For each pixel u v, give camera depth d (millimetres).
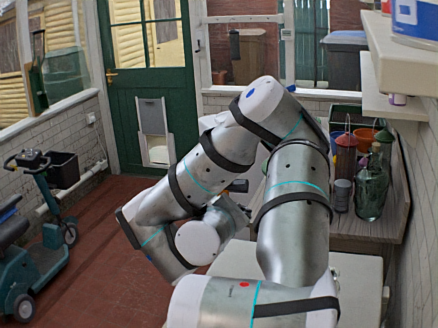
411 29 208
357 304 932
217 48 7040
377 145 1150
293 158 590
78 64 4002
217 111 3111
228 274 1100
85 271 2394
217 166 730
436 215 768
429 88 172
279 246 483
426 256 803
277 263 472
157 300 2141
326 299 403
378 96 1130
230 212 895
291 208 519
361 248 1221
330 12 6071
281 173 578
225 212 882
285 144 622
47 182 2445
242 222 890
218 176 740
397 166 1350
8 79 5040
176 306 425
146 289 2232
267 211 543
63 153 2535
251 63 6213
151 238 811
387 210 1287
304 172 566
